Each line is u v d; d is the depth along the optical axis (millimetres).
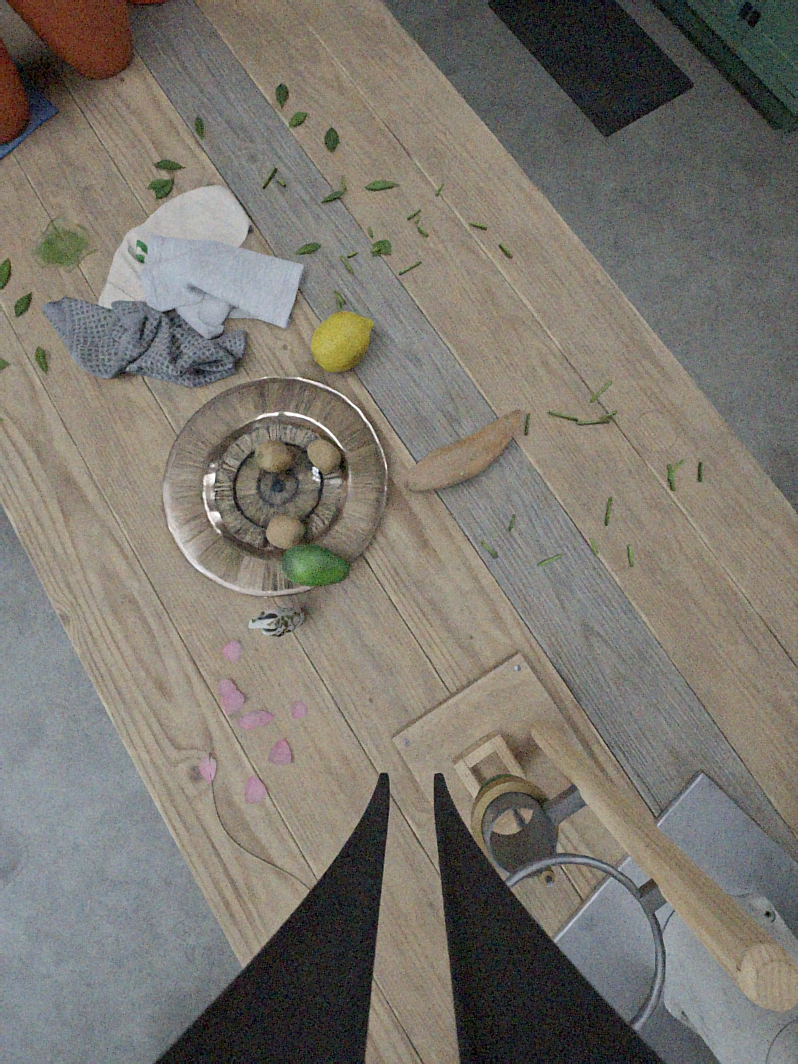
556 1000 58
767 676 561
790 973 187
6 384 643
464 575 588
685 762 549
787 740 550
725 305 1596
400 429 619
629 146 1698
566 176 1686
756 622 571
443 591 586
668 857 262
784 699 557
